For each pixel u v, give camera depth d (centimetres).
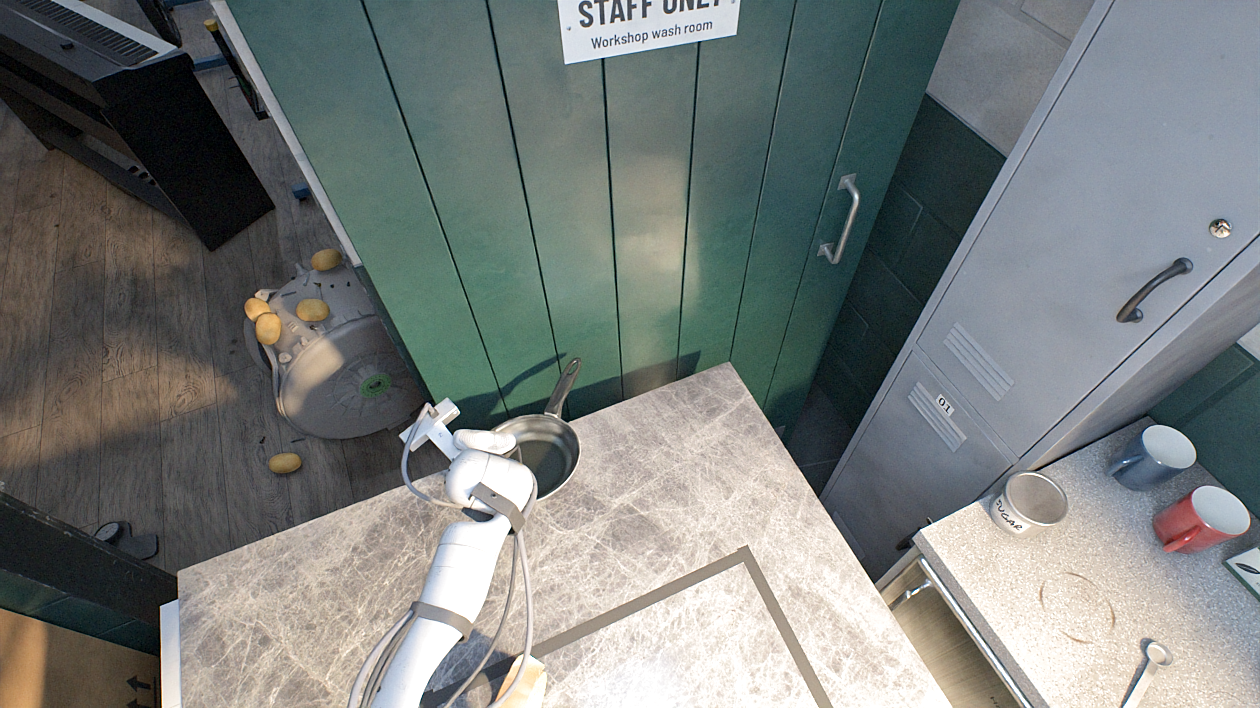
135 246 274.4
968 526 106.0
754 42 89.1
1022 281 96.2
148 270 266.3
